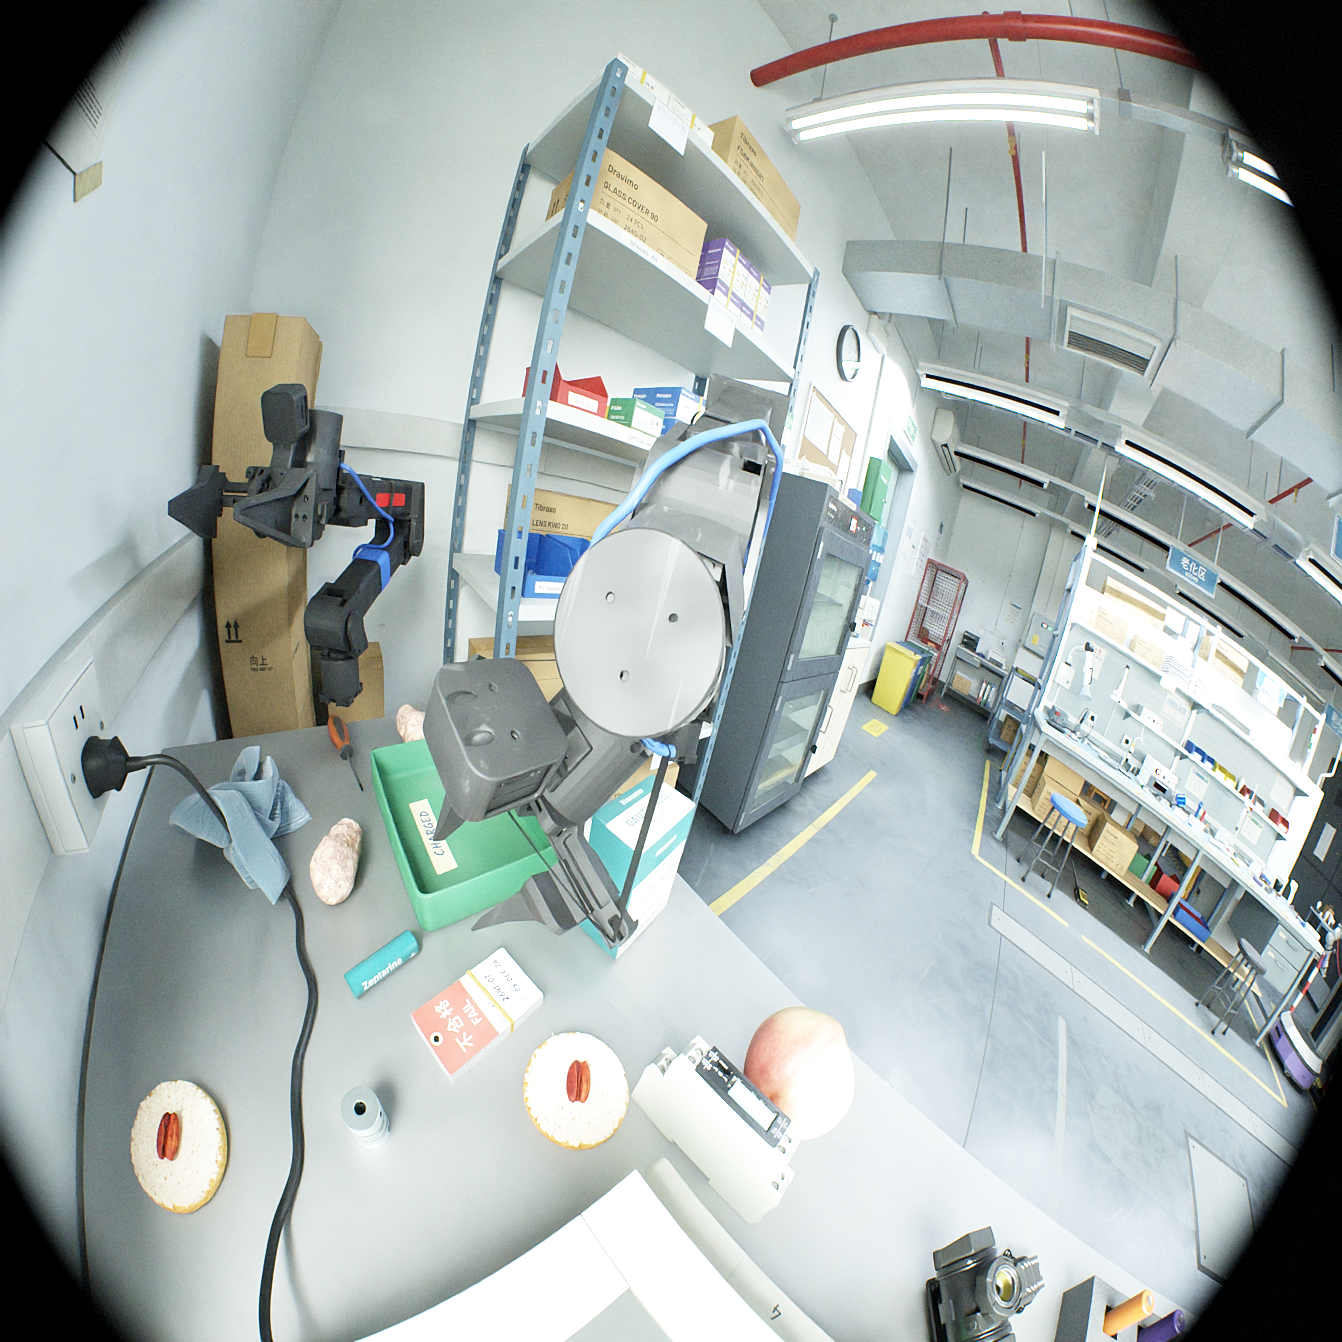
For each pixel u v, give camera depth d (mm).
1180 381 700
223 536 453
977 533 5417
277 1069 161
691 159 662
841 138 1340
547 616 867
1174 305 532
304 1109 152
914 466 3403
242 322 353
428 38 418
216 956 190
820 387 1977
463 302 849
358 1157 147
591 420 763
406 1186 147
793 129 1022
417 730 468
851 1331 106
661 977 332
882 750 3157
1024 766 2755
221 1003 168
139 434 216
